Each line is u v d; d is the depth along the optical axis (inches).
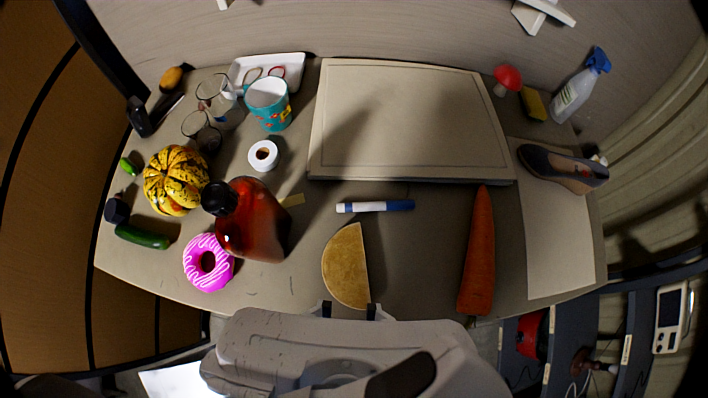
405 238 14.93
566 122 19.60
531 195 16.04
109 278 17.41
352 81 18.71
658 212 13.07
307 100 19.40
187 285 13.35
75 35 8.99
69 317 9.49
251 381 4.24
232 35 18.75
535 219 15.23
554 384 17.72
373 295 13.54
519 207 15.67
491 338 38.81
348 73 19.12
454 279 13.80
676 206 8.94
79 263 13.09
